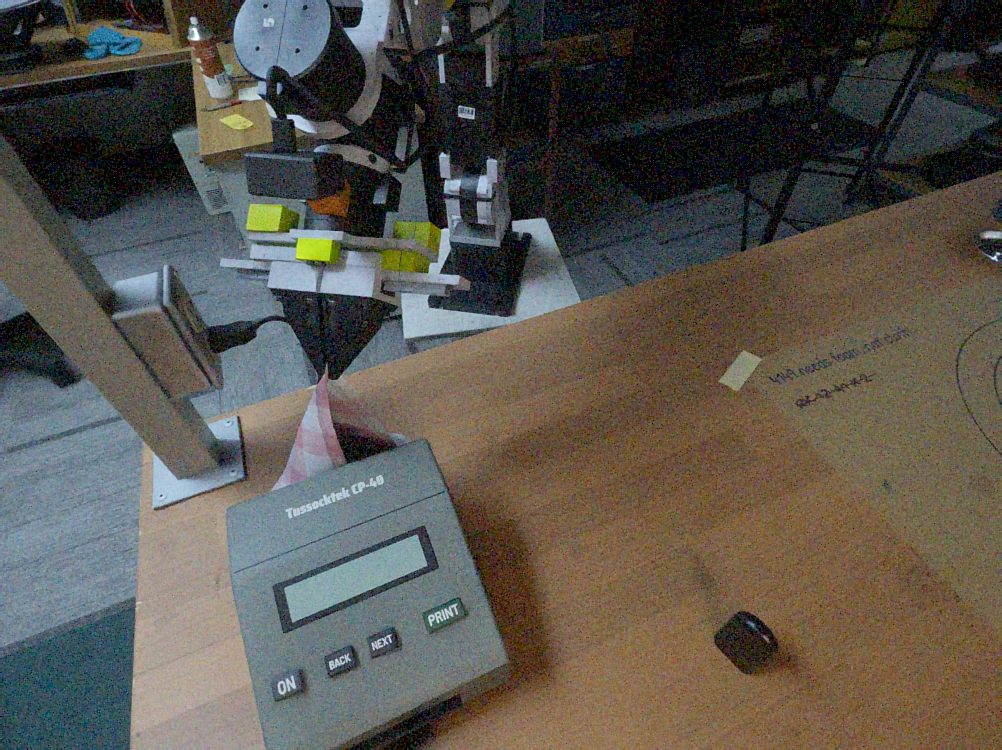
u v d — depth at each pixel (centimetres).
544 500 53.3
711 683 42.0
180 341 44.0
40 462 160.1
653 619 45.4
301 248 36.7
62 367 174.3
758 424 59.0
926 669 42.3
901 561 48.3
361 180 36.9
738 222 240.1
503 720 40.7
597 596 46.8
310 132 34.3
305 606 37.7
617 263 221.2
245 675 43.2
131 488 153.2
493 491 54.1
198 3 196.4
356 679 36.5
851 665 42.6
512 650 44.0
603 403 61.6
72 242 39.0
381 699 36.2
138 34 199.2
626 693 41.7
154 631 45.7
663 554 49.2
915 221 85.7
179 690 42.6
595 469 55.6
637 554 49.3
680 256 223.5
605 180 269.1
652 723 40.3
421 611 38.7
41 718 114.5
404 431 59.5
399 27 38.2
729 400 61.5
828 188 258.6
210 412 171.8
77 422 170.3
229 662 43.9
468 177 70.6
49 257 36.4
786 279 76.4
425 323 77.8
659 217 244.5
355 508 41.7
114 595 132.4
